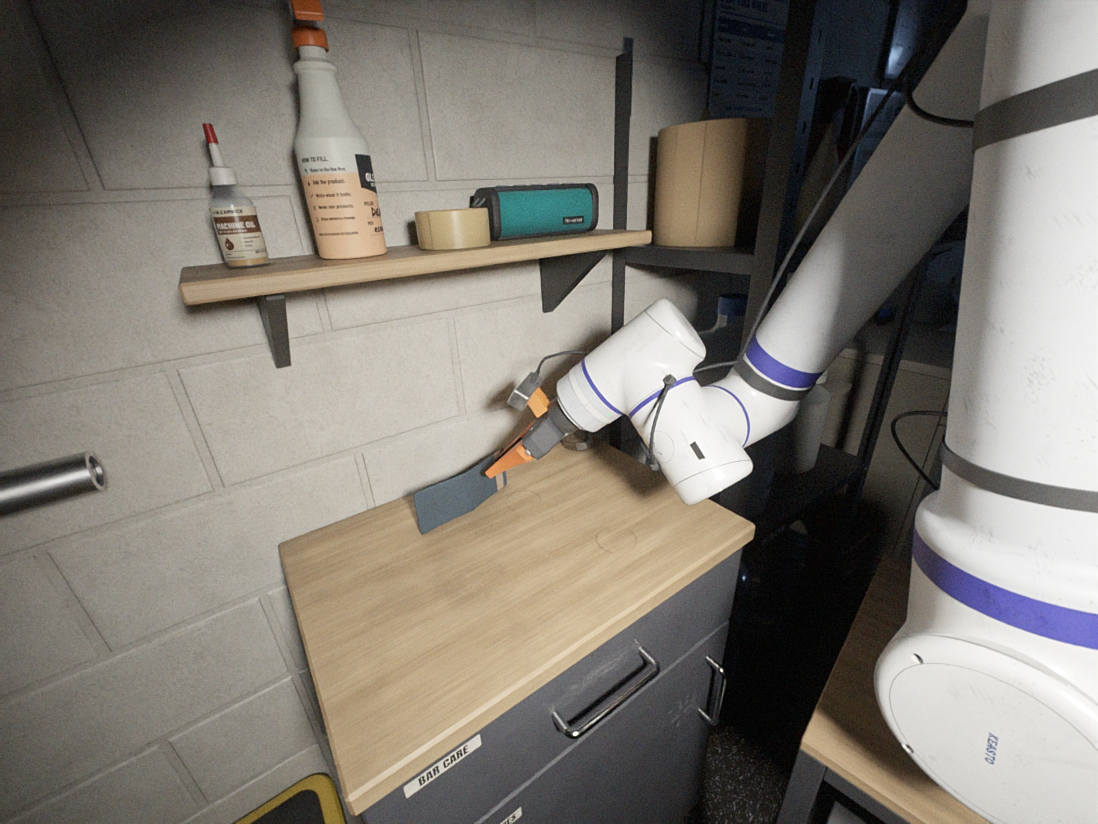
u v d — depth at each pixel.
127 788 0.762
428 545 0.745
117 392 0.591
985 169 0.290
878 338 1.600
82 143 0.509
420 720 0.493
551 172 0.838
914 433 1.430
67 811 0.721
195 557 0.708
